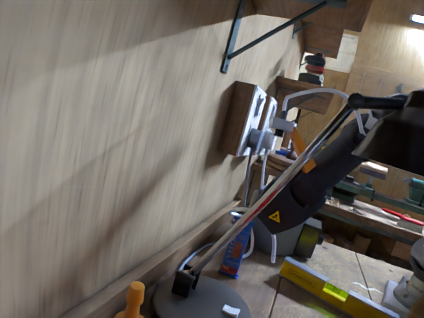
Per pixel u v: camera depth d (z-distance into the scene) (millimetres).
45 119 180
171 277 399
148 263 387
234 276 478
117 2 204
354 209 1504
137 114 279
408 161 213
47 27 158
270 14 501
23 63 152
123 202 303
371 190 1500
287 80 868
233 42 444
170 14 273
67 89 190
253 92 510
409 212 1762
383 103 258
